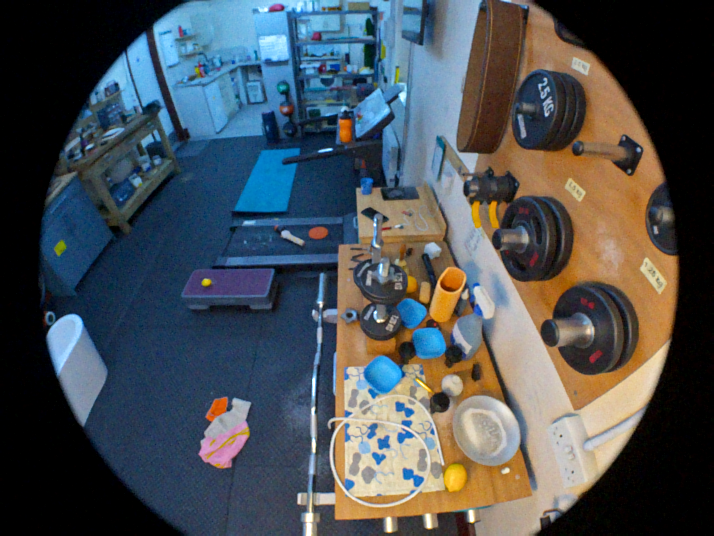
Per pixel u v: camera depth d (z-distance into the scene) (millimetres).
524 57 637
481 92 673
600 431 468
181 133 4566
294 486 1298
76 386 1385
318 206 3057
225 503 1224
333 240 2425
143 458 1336
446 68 1253
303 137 4526
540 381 686
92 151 2262
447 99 1282
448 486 612
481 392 807
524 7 568
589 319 432
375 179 1669
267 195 3224
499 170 836
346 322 966
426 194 1554
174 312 2062
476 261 1076
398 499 623
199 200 3203
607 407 460
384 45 2898
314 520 734
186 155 4182
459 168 1152
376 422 755
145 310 2072
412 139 2075
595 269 489
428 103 1599
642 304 383
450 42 1164
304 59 5579
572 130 483
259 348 1856
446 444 710
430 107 1566
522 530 671
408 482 648
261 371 1741
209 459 1349
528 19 577
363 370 863
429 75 1531
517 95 574
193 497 1228
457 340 866
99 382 1588
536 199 572
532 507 654
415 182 2045
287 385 1678
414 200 1511
